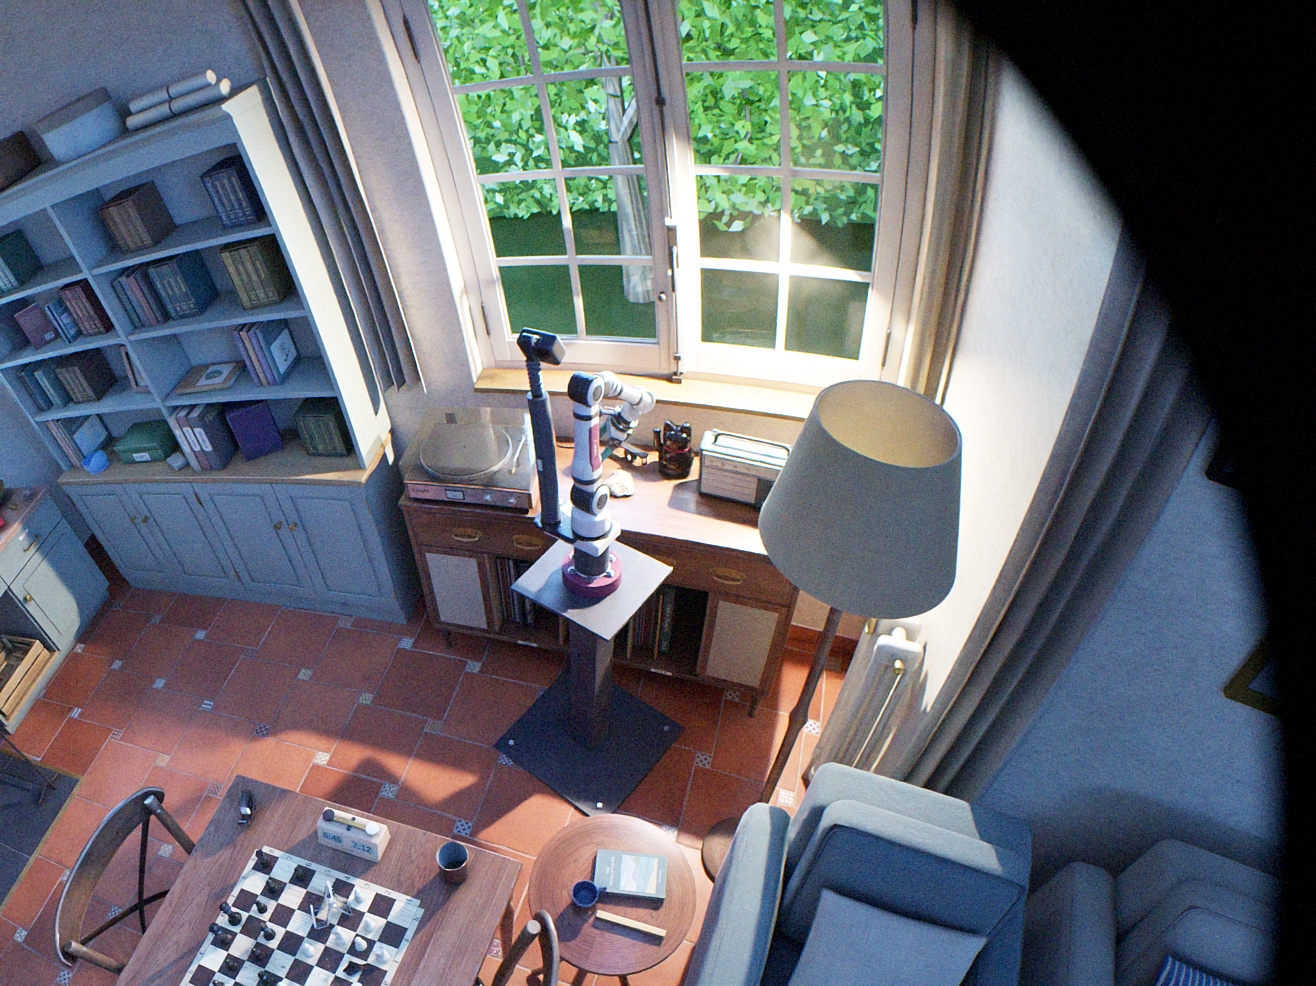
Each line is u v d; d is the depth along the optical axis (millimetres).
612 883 1600
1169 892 703
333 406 2407
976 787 1107
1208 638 529
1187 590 527
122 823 2046
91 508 3477
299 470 2603
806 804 1294
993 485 849
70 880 1967
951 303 932
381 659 2983
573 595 1799
